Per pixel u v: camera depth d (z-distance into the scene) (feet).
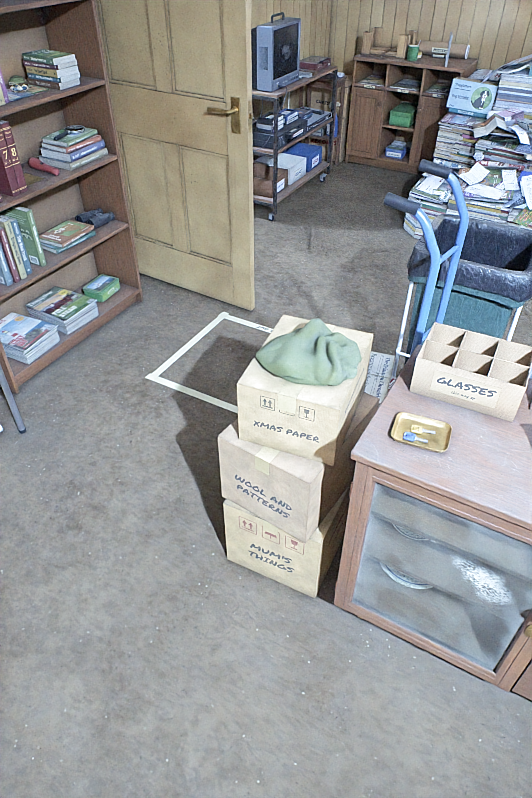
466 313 6.532
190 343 9.362
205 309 10.137
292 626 5.743
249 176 8.502
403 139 15.864
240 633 5.687
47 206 8.956
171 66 8.137
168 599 5.960
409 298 6.827
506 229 6.751
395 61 13.651
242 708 5.162
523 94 11.971
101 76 7.915
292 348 4.803
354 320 9.886
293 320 5.428
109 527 6.636
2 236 7.426
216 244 9.635
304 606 5.905
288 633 5.688
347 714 5.126
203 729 5.031
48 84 7.525
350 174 15.071
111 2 8.093
